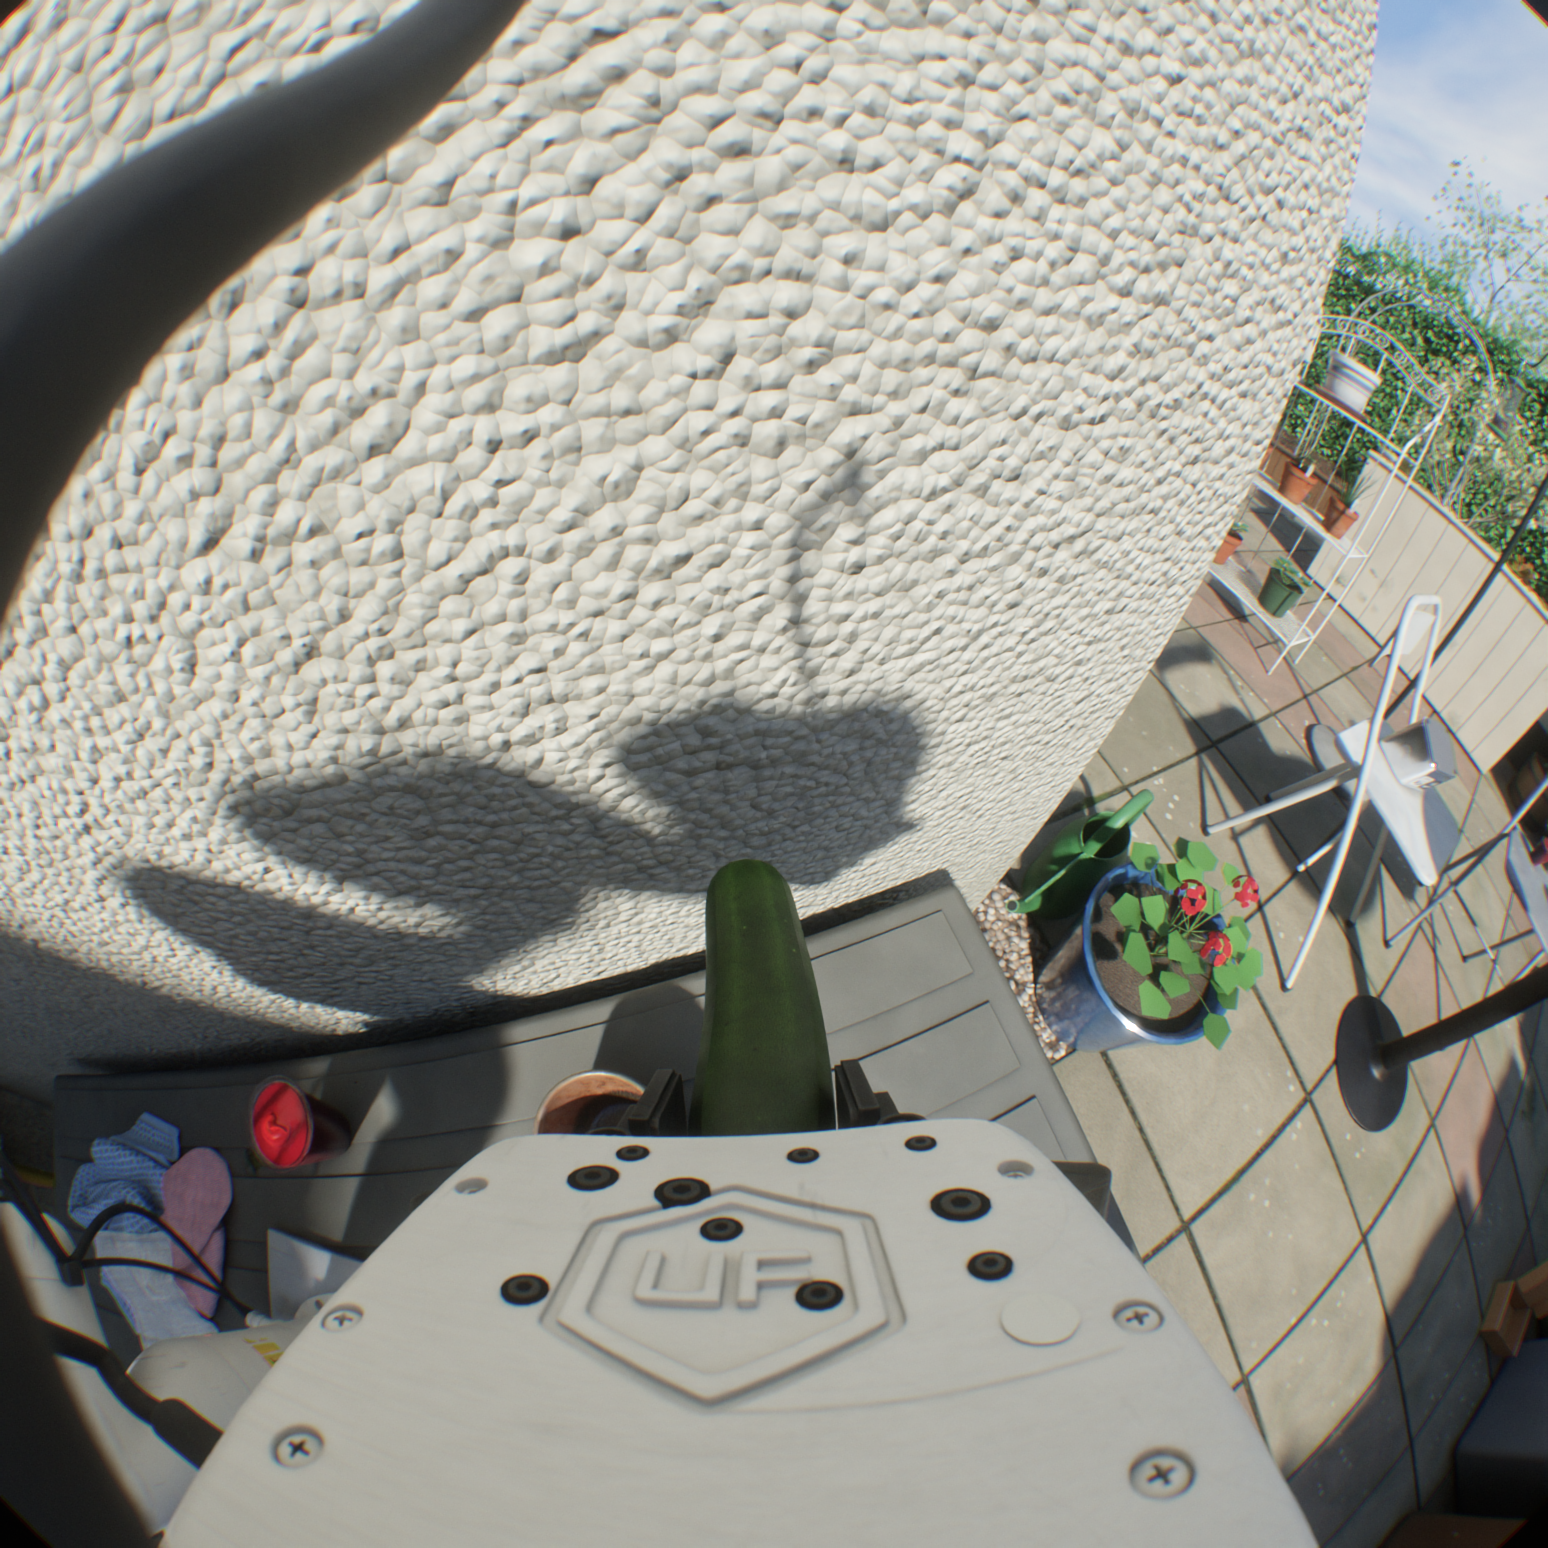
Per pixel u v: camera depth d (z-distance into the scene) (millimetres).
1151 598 290
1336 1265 442
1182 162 84
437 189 66
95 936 169
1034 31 51
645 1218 57
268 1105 249
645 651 201
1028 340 144
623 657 200
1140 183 94
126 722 116
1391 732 780
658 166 80
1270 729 1393
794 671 238
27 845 107
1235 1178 650
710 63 59
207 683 128
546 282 96
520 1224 53
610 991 478
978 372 151
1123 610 290
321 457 103
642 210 88
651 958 442
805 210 98
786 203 96
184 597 105
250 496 98
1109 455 193
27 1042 191
